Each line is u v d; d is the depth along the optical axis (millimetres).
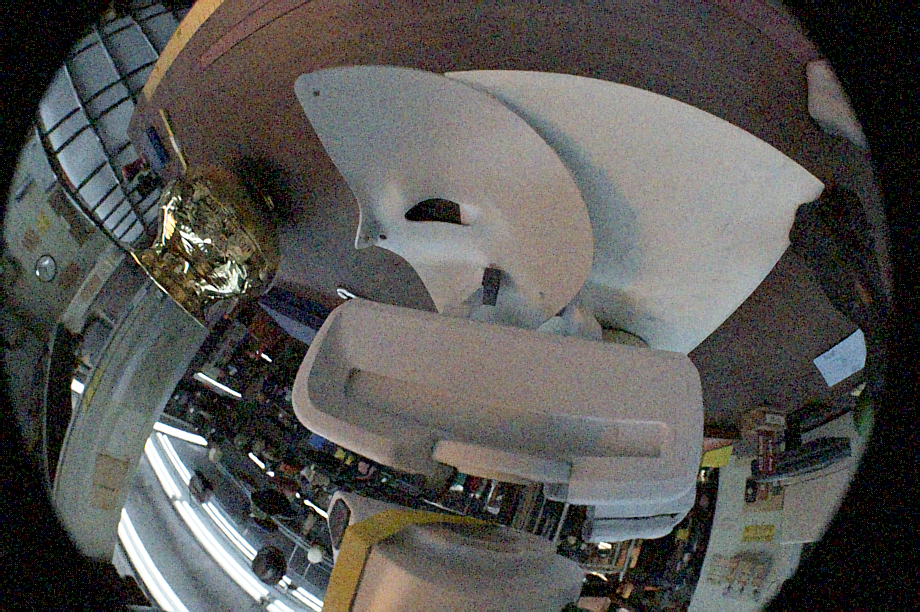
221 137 158
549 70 72
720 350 132
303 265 293
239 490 1983
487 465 67
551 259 115
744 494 512
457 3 59
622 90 64
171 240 122
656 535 52
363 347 114
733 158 54
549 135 94
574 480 68
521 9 55
